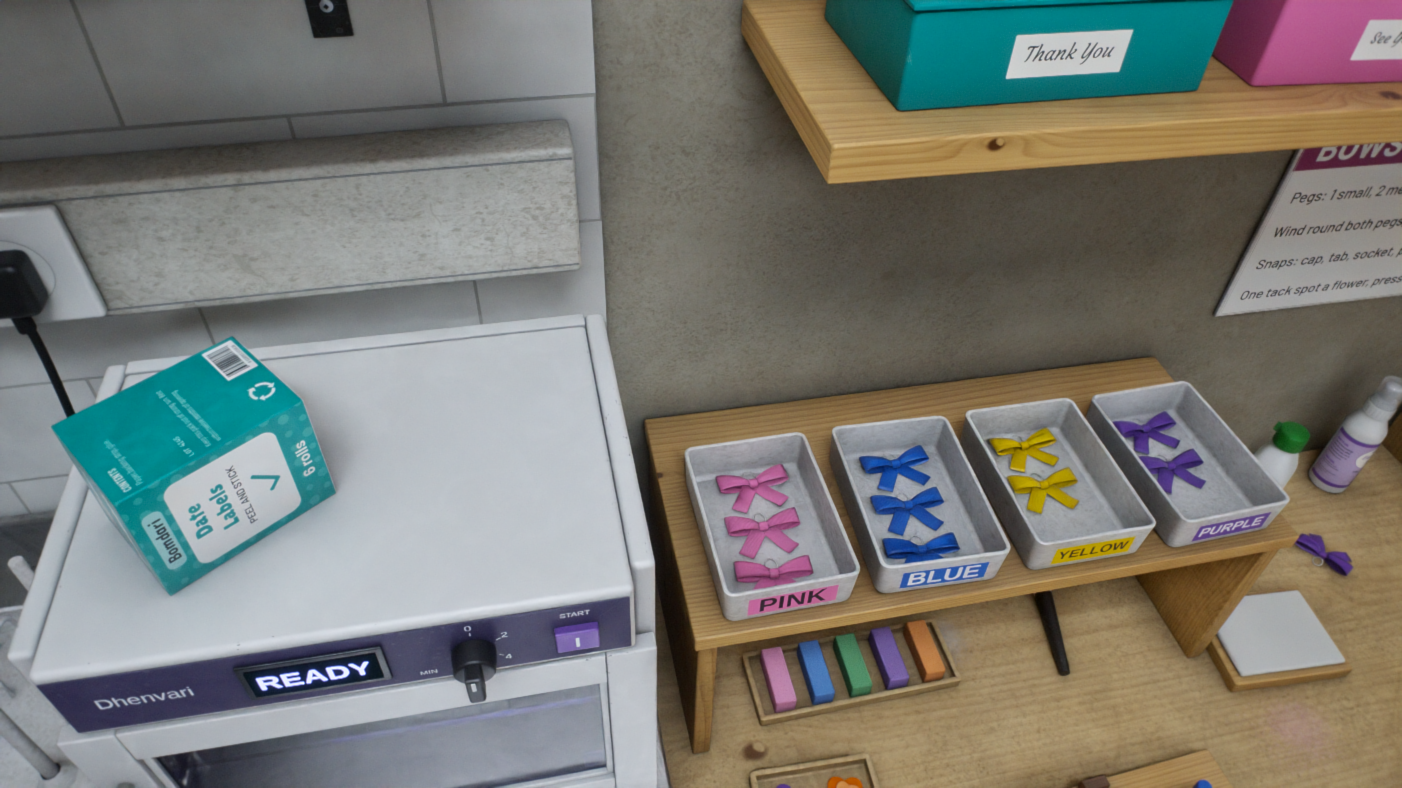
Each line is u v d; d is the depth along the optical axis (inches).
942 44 19.22
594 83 25.01
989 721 34.75
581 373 24.58
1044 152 20.20
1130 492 30.66
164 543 18.45
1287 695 35.90
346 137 24.33
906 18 19.04
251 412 19.01
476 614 19.37
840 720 34.58
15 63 21.58
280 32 22.43
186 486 18.19
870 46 21.01
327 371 24.28
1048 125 19.97
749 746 33.73
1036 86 20.43
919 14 18.65
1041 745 34.13
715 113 26.67
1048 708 35.21
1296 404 42.85
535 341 25.42
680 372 33.32
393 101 24.19
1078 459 33.30
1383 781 33.49
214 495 18.81
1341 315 39.03
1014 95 20.46
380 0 22.42
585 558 20.37
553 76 24.64
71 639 18.43
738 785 32.69
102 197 22.52
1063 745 34.16
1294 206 33.72
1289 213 33.91
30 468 29.80
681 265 30.10
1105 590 39.17
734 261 30.44
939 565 28.39
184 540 18.79
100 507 20.82
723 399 34.71
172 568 18.90
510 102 24.88
